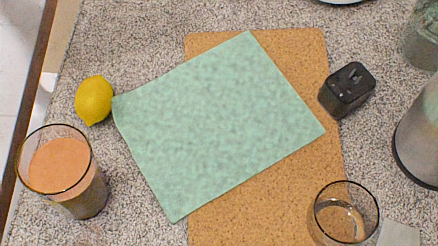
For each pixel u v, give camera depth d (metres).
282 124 0.782
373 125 0.789
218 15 0.877
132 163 0.769
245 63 0.827
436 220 0.728
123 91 0.819
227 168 0.755
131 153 0.776
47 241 0.723
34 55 0.866
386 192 0.745
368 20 0.868
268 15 0.875
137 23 0.872
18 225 0.733
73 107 0.809
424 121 0.651
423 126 0.657
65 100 0.814
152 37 0.860
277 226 0.723
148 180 0.753
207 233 0.720
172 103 0.803
